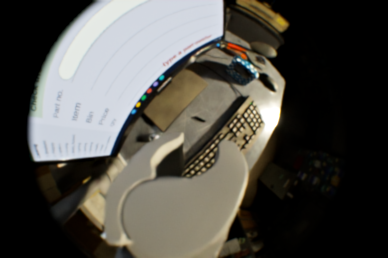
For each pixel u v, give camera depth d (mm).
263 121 242
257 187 1371
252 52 213
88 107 66
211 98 260
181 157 117
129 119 172
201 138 274
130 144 284
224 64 242
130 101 141
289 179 599
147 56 94
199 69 249
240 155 66
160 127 260
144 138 279
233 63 179
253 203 1440
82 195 60
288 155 968
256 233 550
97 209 218
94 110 80
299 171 522
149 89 159
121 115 144
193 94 247
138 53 78
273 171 1042
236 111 243
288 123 960
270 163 1227
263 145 270
